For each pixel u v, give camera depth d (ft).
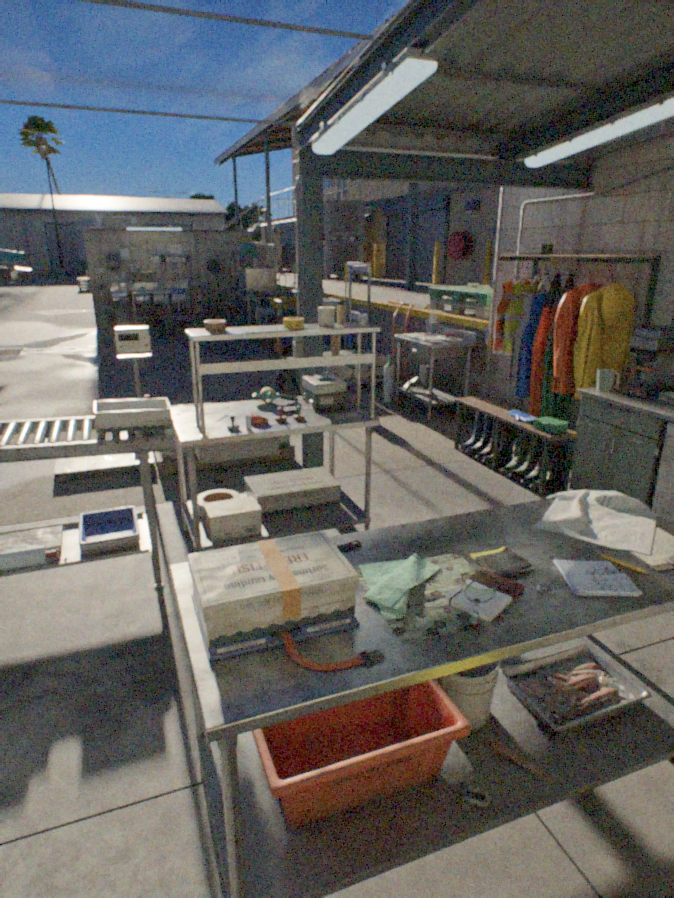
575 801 6.660
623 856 6.055
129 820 6.436
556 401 16.272
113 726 7.709
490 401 17.666
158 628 9.714
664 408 12.075
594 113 11.867
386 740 6.507
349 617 5.033
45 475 16.347
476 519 7.067
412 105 12.121
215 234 49.407
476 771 6.147
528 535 6.669
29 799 6.682
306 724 6.458
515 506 7.428
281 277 56.002
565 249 16.559
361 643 4.829
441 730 5.665
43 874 5.877
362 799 5.716
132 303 48.394
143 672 8.698
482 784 5.997
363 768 5.329
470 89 11.660
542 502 7.546
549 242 17.117
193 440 10.063
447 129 13.589
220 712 4.106
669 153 13.262
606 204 15.055
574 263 16.303
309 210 12.858
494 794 5.887
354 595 5.010
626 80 11.328
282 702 4.197
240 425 10.882
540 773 6.110
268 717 4.112
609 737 6.578
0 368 31.291
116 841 6.207
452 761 6.267
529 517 7.120
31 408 23.322
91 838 6.238
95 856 6.053
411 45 8.105
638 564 6.051
